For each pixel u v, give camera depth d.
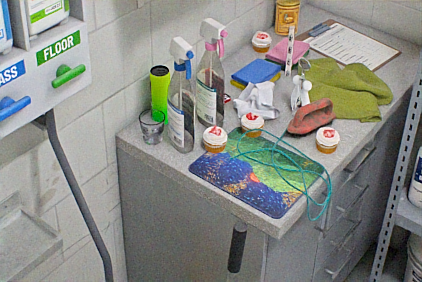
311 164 1.709
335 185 1.888
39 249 1.495
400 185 2.065
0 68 1.205
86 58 1.388
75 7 1.339
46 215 1.694
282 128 1.839
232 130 1.821
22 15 1.201
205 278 1.831
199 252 1.792
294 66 2.089
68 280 1.876
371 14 2.316
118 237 2.011
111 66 1.694
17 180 1.560
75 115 1.649
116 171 1.879
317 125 1.796
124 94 1.781
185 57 1.577
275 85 2.015
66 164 1.497
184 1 1.849
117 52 1.693
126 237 2.017
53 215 1.718
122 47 1.702
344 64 2.116
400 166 2.032
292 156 1.734
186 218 1.760
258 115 1.801
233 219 1.630
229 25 2.091
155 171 1.757
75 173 1.731
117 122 1.801
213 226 1.697
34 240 1.518
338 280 2.323
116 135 1.805
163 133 1.813
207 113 1.803
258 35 2.167
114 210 1.941
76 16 1.351
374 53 2.176
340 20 2.371
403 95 1.999
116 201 1.933
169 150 1.754
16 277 1.423
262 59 2.138
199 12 1.929
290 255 1.787
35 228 1.549
